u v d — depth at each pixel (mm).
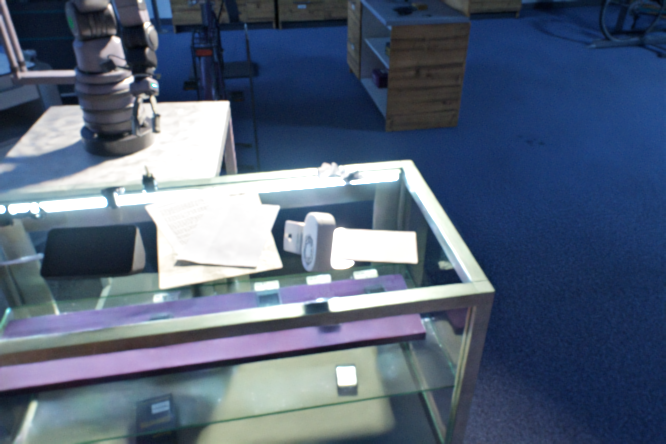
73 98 3453
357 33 4291
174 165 1466
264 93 4433
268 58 5215
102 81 1423
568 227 2814
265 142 3662
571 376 2003
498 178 3248
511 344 2134
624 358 2077
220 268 964
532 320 2245
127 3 1141
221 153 1599
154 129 1163
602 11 5287
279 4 5920
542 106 4197
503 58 5212
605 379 1993
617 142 3660
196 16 5865
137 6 1147
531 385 1968
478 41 5700
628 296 2371
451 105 3782
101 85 1431
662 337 2169
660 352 2103
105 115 1464
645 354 2094
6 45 1420
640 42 5521
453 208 2968
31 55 2417
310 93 4434
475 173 3300
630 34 5855
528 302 2337
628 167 3363
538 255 2615
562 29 6088
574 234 2762
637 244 2691
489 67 4987
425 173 3300
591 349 2114
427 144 3638
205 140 1597
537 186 3168
